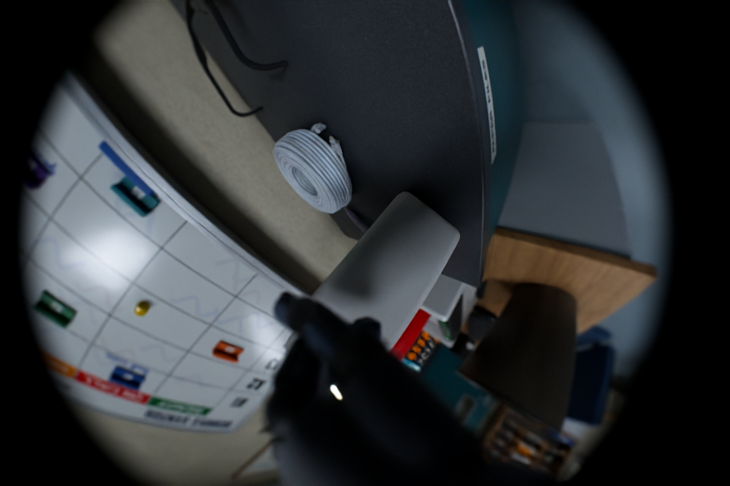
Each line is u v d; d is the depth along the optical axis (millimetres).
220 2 124
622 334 604
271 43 153
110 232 208
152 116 219
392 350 399
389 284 157
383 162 208
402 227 177
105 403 194
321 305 72
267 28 137
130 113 192
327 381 74
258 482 649
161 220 266
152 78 195
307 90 188
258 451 582
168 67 204
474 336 897
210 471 427
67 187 142
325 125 216
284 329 504
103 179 184
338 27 106
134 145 182
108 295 215
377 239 171
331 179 245
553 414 160
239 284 392
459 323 453
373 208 314
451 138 129
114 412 207
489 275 454
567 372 192
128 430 233
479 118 103
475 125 107
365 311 148
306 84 181
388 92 133
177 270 301
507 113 224
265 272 360
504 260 372
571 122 405
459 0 61
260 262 349
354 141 212
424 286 158
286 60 165
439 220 182
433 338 938
